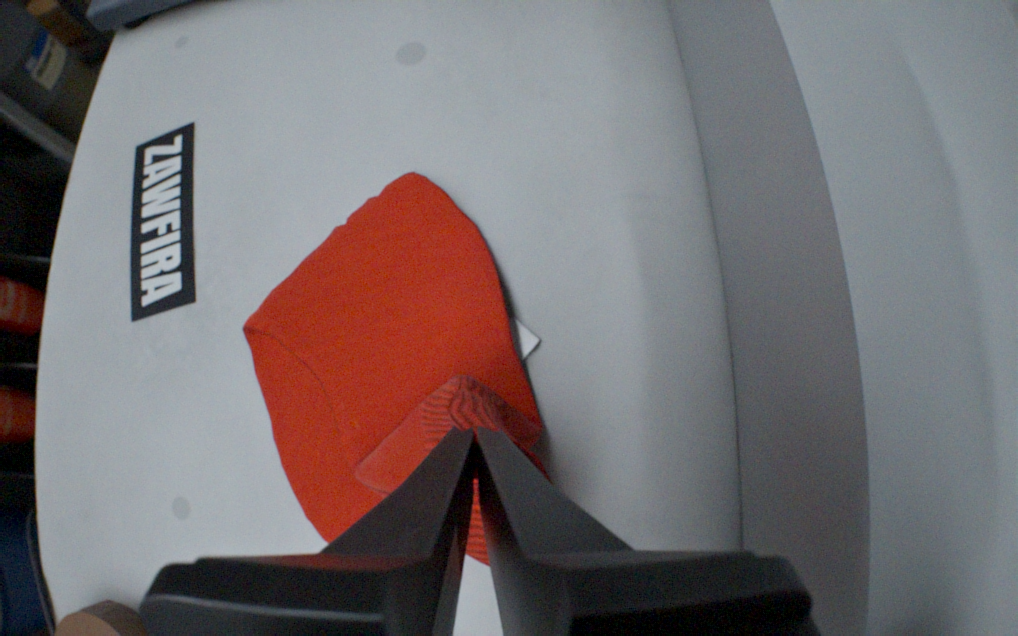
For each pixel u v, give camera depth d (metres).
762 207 0.136
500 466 0.096
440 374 0.171
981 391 0.090
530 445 0.159
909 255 0.097
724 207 0.165
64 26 1.207
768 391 0.140
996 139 0.099
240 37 0.211
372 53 0.204
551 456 0.172
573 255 0.184
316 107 0.200
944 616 0.082
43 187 1.182
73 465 0.178
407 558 0.065
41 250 1.147
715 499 0.167
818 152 0.103
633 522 0.167
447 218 0.180
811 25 0.109
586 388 0.176
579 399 0.175
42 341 0.189
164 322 0.187
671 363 0.176
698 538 0.165
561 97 0.196
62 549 0.171
